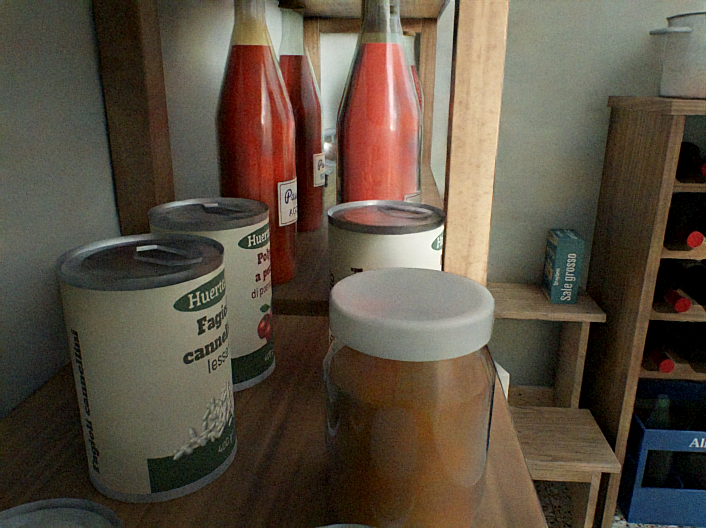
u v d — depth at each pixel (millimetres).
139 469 257
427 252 332
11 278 335
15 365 341
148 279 231
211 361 263
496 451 302
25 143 344
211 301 256
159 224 326
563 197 1390
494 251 1443
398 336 202
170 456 259
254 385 364
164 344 242
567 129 1341
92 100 417
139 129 433
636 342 1153
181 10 578
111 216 450
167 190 466
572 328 1350
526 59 1300
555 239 1280
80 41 399
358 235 323
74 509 218
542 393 1488
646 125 1123
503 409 341
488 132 418
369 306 220
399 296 230
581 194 1386
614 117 1293
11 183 333
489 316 216
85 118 408
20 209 341
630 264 1179
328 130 1251
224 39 719
